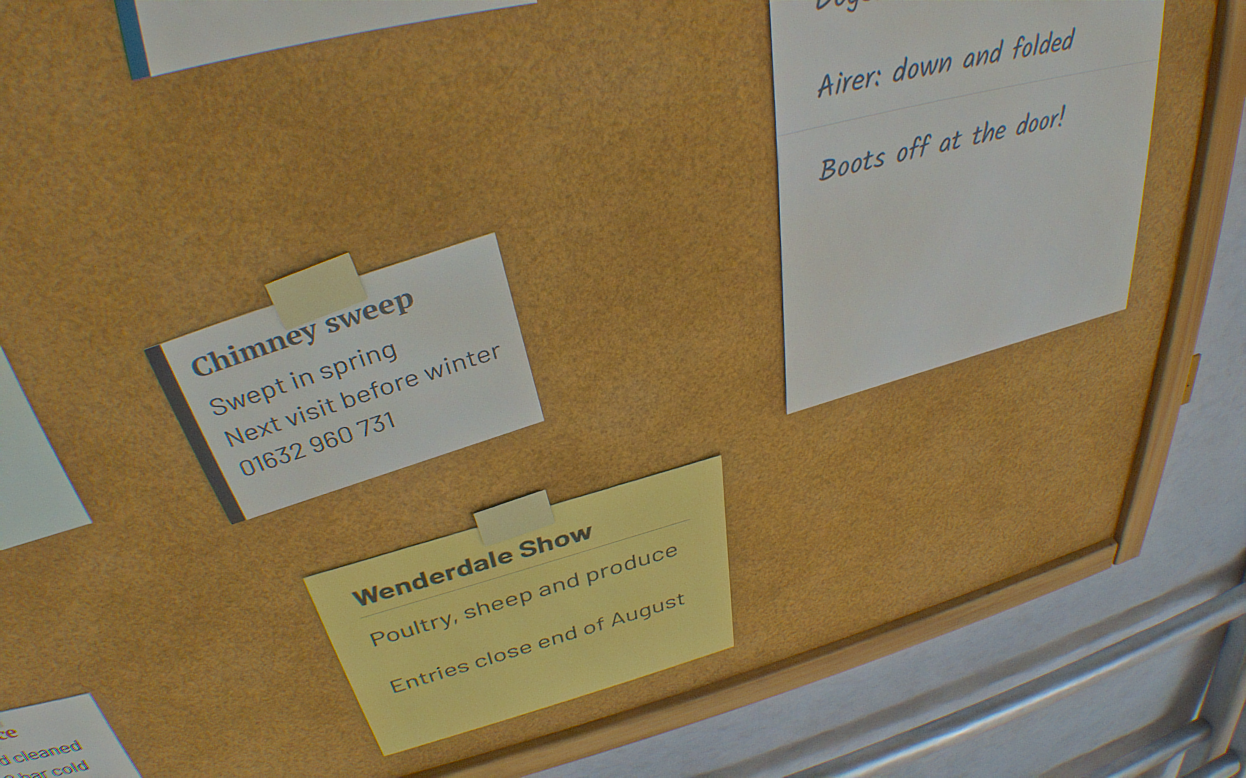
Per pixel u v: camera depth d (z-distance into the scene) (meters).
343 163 0.296
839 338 0.386
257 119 0.280
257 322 0.313
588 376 0.363
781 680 0.482
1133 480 0.492
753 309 0.368
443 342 0.337
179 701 0.387
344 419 0.341
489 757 0.455
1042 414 0.447
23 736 0.372
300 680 0.400
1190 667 0.669
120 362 0.306
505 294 0.335
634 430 0.382
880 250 0.370
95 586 0.346
